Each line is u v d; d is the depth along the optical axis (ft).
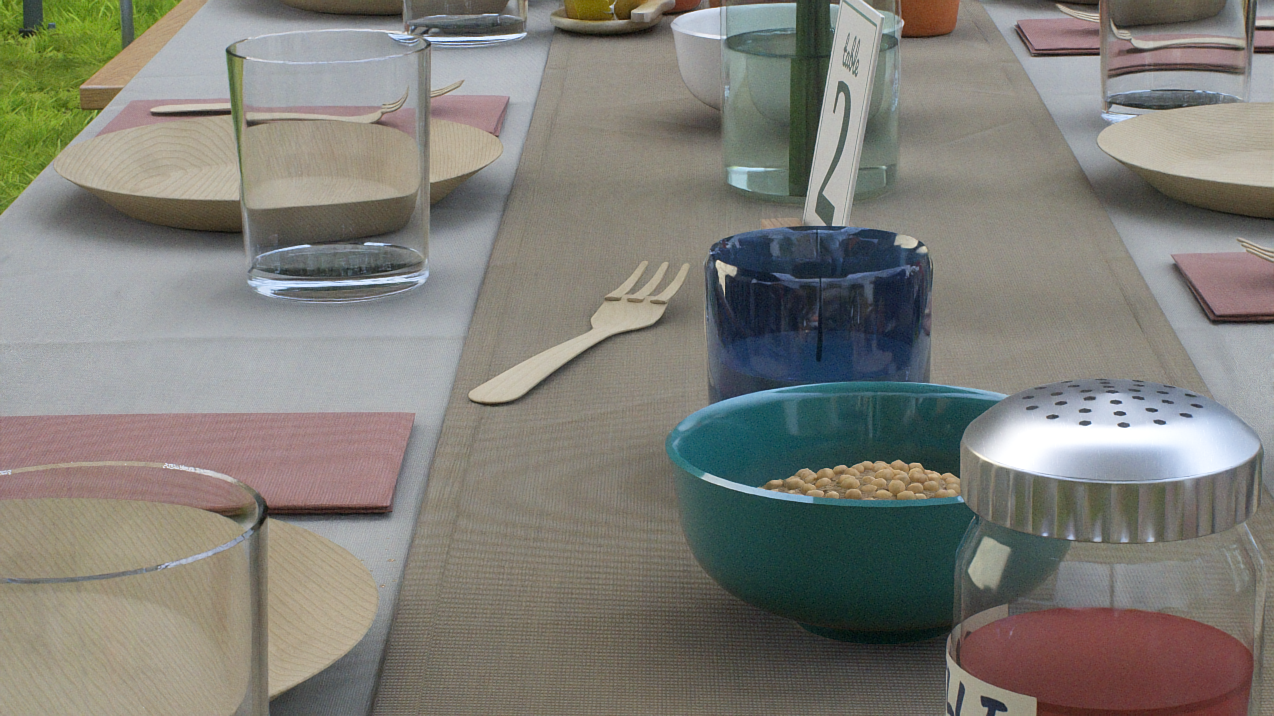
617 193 4.575
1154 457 2.120
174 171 4.747
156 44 12.150
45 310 3.965
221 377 3.640
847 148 3.828
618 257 4.171
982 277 4.034
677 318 3.853
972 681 2.200
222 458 3.274
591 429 3.390
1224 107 4.832
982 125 5.034
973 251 4.174
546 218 4.416
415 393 3.562
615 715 2.578
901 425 2.928
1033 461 2.137
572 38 5.937
